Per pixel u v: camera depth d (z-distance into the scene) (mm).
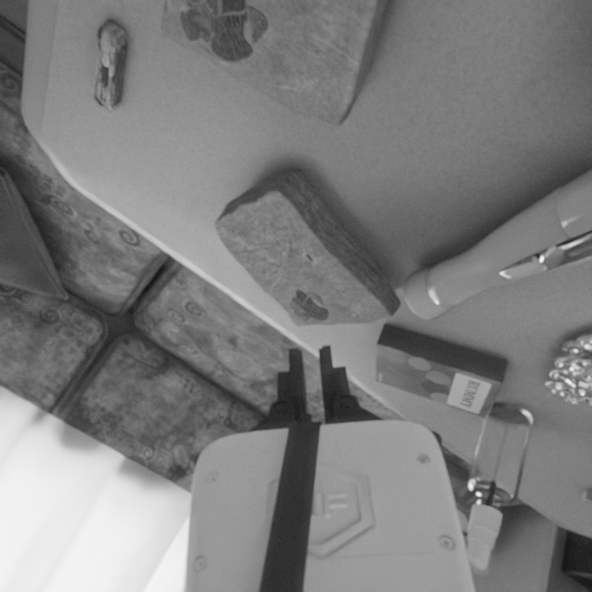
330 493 195
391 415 1135
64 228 1077
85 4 279
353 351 464
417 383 418
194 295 1067
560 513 563
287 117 284
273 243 331
